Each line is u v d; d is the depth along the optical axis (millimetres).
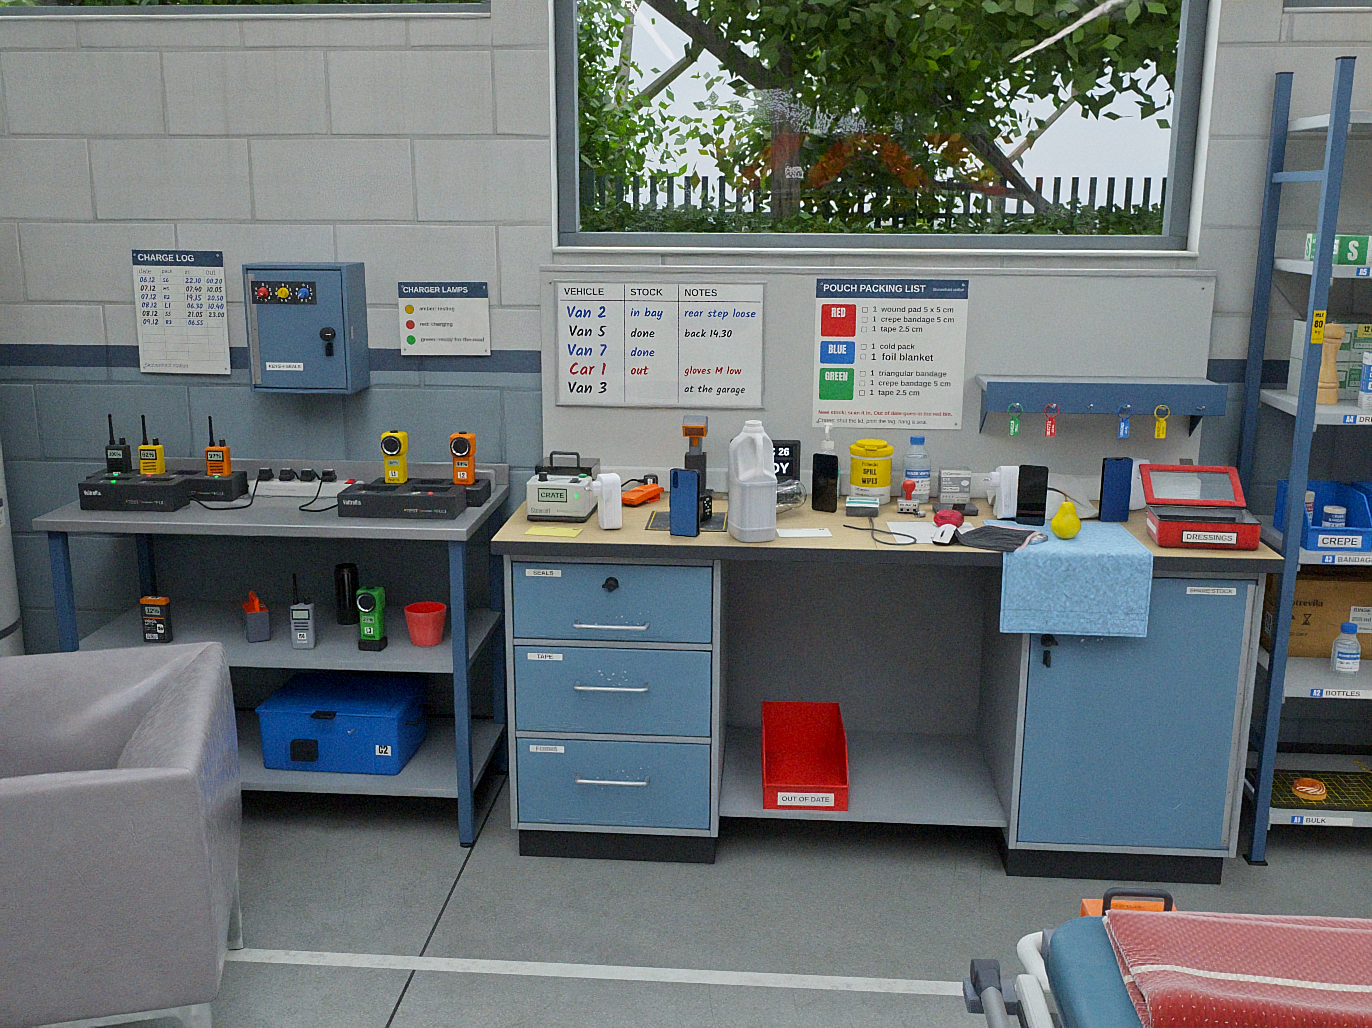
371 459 3752
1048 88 8247
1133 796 3177
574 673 3215
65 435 3806
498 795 3737
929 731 3774
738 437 3089
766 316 3539
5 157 3637
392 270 3625
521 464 3721
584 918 3102
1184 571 3044
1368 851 3436
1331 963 1461
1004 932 3050
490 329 3642
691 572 3135
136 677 2703
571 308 3566
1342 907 3163
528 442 3705
